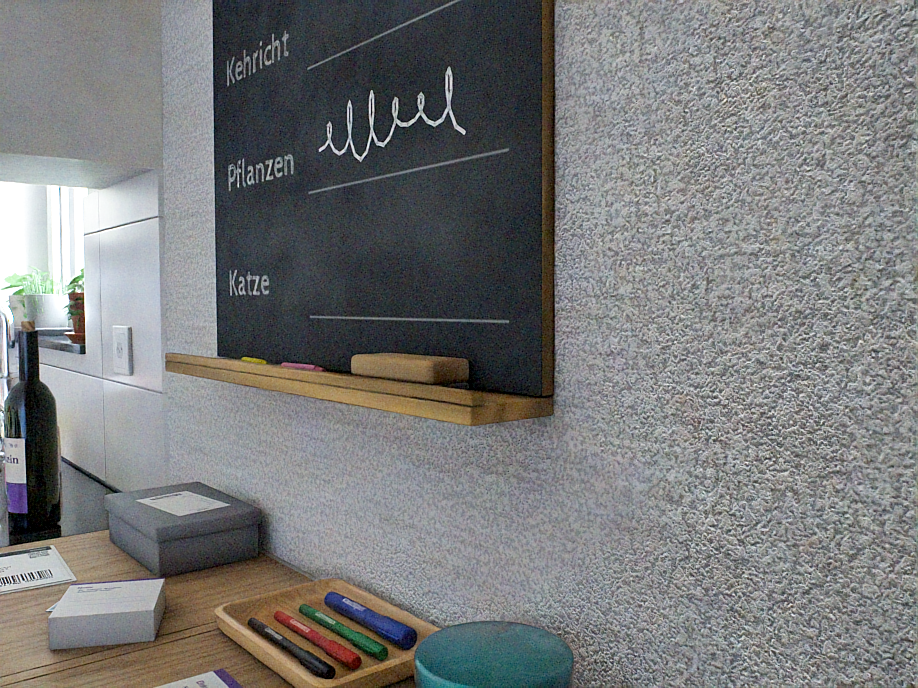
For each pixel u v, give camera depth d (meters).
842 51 0.433
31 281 2.209
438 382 0.630
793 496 0.464
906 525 0.416
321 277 0.841
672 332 0.525
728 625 0.500
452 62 0.665
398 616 0.743
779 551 0.472
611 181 0.560
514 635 0.560
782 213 0.464
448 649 0.538
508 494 0.653
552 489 0.615
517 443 0.643
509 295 0.622
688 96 0.509
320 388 0.712
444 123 0.675
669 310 0.527
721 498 0.501
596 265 0.573
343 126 0.798
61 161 1.157
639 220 0.543
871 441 0.429
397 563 0.779
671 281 0.525
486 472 0.673
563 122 0.592
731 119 0.486
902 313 0.414
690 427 0.517
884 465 0.424
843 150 0.435
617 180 0.556
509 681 0.492
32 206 2.333
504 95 0.618
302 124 0.861
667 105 0.522
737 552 0.494
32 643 0.719
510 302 0.621
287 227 0.895
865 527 0.433
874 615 0.430
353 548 0.840
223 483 1.094
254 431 1.013
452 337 0.677
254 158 0.953
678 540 0.527
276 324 0.923
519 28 0.603
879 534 0.427
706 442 0.508
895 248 0.416
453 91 0.665
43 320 1.992
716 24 0.491
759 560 0.482
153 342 1.264
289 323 0.899
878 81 0.419
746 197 0.481
